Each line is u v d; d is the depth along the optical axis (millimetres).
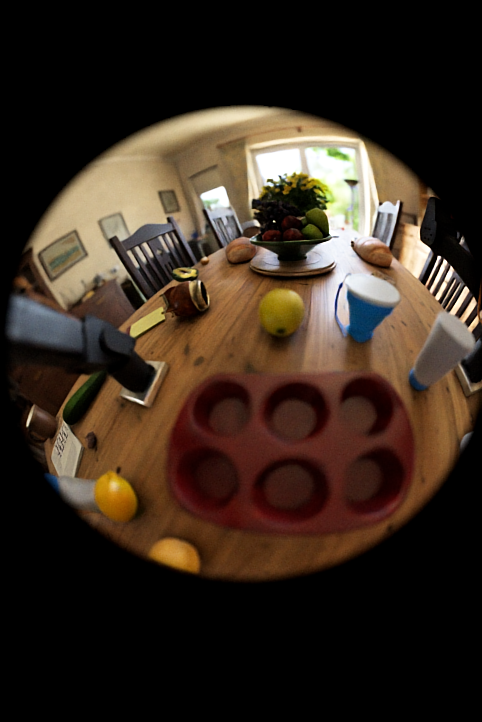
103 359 135
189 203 2392
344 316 265
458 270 81
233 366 241
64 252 815
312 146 991
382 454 93
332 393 146
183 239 734
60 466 108
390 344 196
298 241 323
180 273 532
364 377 147
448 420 78
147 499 109
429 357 101
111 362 148
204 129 762
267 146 1182
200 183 2020
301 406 175
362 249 436
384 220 584
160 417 199
